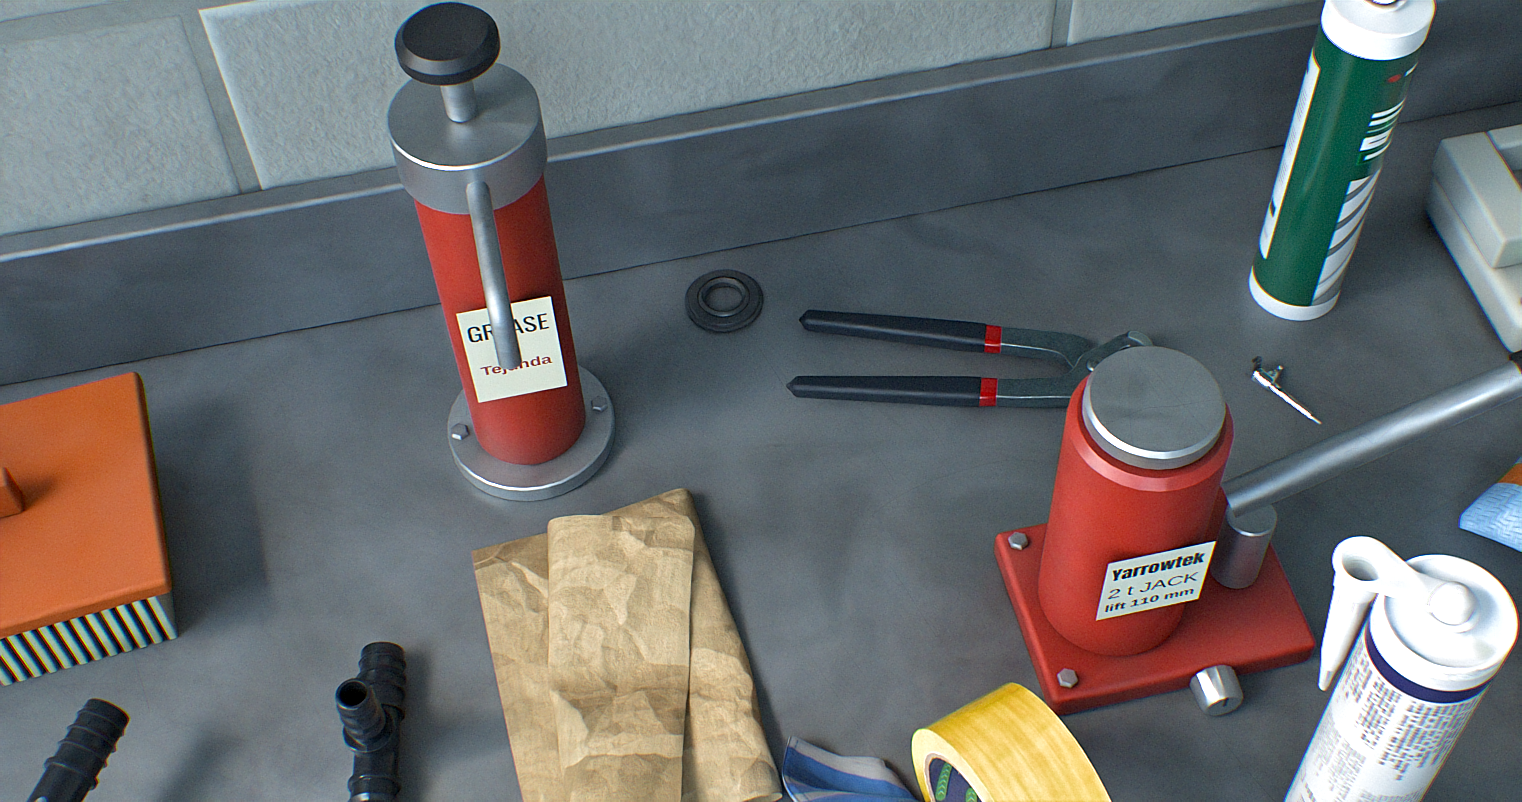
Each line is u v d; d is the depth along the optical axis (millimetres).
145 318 1031
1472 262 1050
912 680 927
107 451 945
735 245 1093
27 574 903
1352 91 914
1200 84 1072
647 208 1051
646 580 940
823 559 970
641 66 994
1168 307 1062
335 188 996
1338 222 988
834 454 1008
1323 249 1005
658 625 933
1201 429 790
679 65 1000
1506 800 882
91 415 959
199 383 1048
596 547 951
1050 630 921
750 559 971
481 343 906
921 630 944
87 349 1041
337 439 1023
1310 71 933
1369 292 1065
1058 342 1033
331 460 1015
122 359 1053
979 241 1095
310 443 1022
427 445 1019
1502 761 894
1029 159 1090
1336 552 713
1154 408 797
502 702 924
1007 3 1018
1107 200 1111
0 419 959
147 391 1045
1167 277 1075
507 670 933
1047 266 1082
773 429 1019
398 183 997
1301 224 995
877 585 960
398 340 1062
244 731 920
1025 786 781
